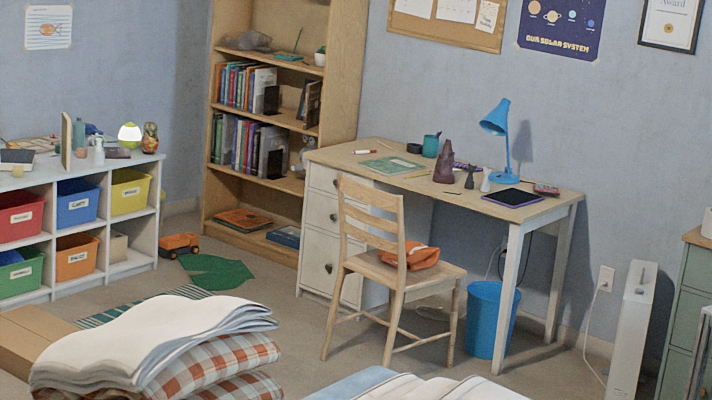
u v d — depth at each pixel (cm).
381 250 487.9
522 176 521.2
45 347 443.6
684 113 467.5
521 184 506.1
